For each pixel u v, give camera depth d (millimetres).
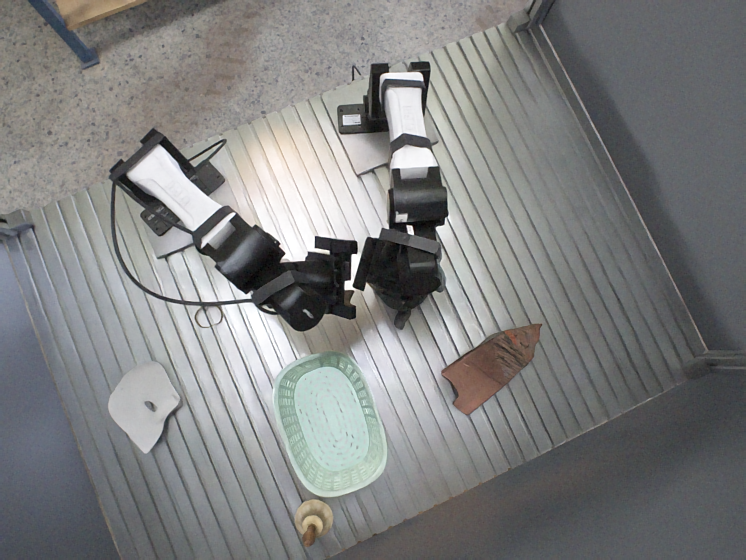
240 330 1193
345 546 1140
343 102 1265
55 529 953
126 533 1121
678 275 1232
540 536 820
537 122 1297
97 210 1226
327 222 1249
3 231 1156
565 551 745
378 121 1211
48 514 953
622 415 1195
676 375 1227
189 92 2029
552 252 1253
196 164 1226
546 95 1321
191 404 1177
